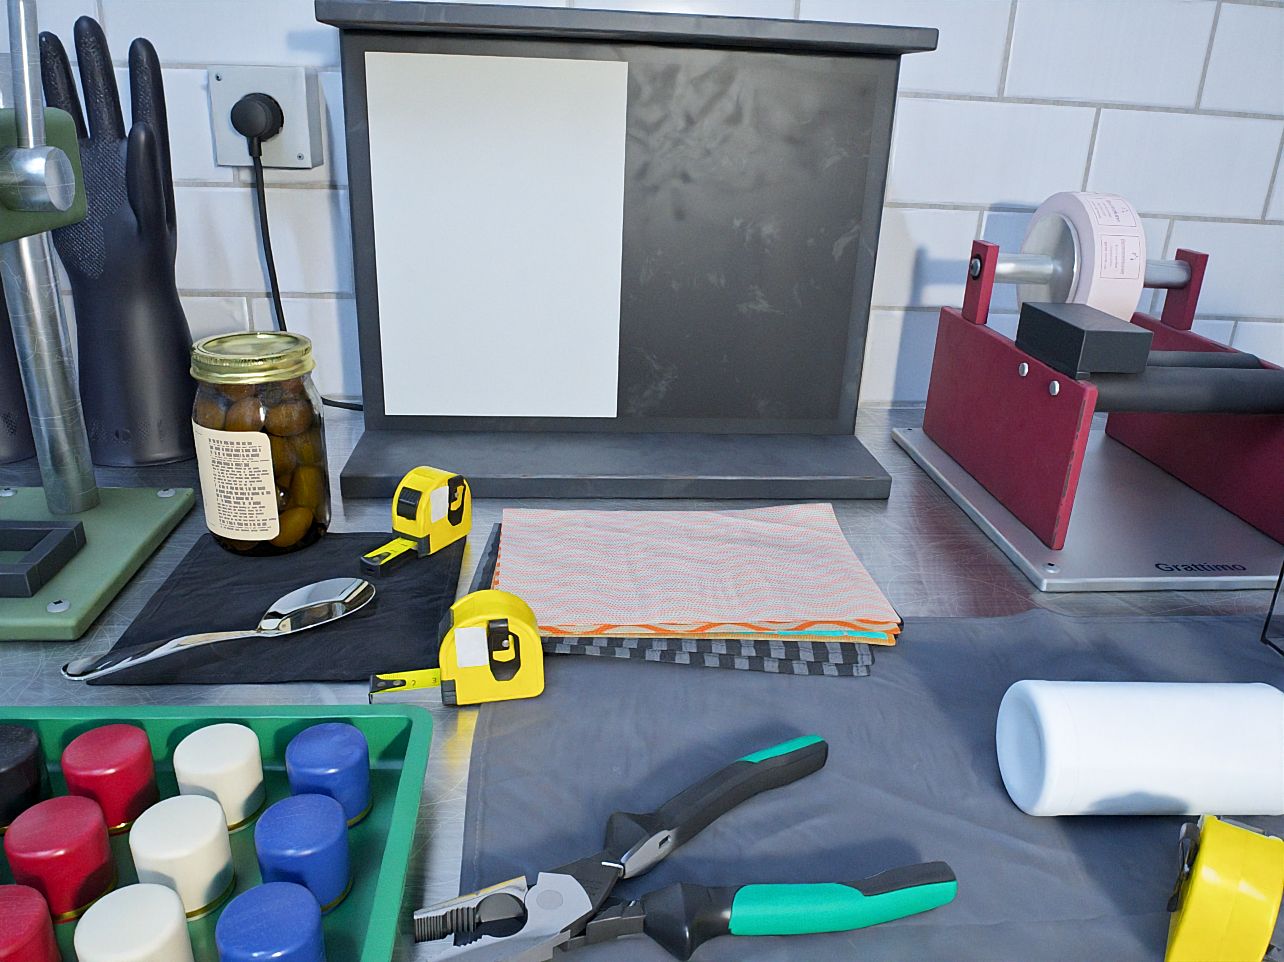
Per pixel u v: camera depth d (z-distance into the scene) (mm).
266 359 556
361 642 518
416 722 409
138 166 662
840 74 706
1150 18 855
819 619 532
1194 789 383
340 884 344
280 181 847
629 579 569
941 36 847
